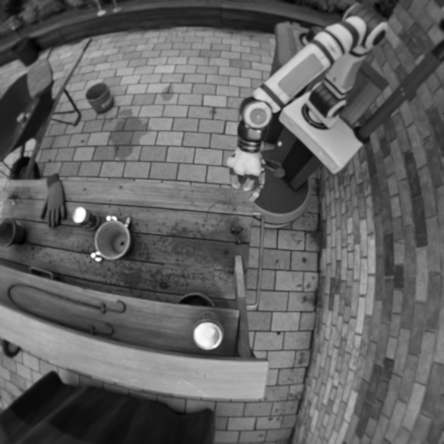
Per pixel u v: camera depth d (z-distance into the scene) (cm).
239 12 203.9
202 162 187.1
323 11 216.1
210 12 207.6
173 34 226.5
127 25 223.2
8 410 71.7
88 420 95.9
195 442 97.2
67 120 198.0
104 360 39.9
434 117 56.3
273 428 141.8
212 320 43.2
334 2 201.9
